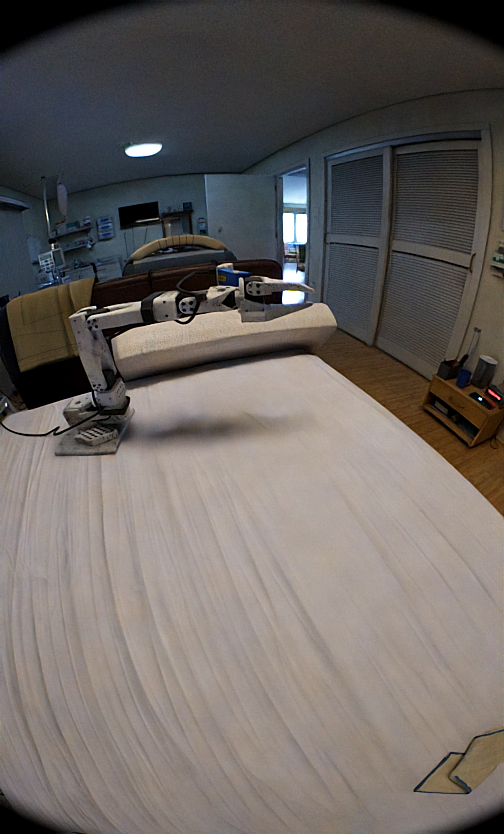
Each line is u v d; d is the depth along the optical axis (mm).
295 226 7866
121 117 877
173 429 513
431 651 199
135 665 200
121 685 176
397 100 634
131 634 231
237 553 322
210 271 385
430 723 119
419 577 276
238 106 999
